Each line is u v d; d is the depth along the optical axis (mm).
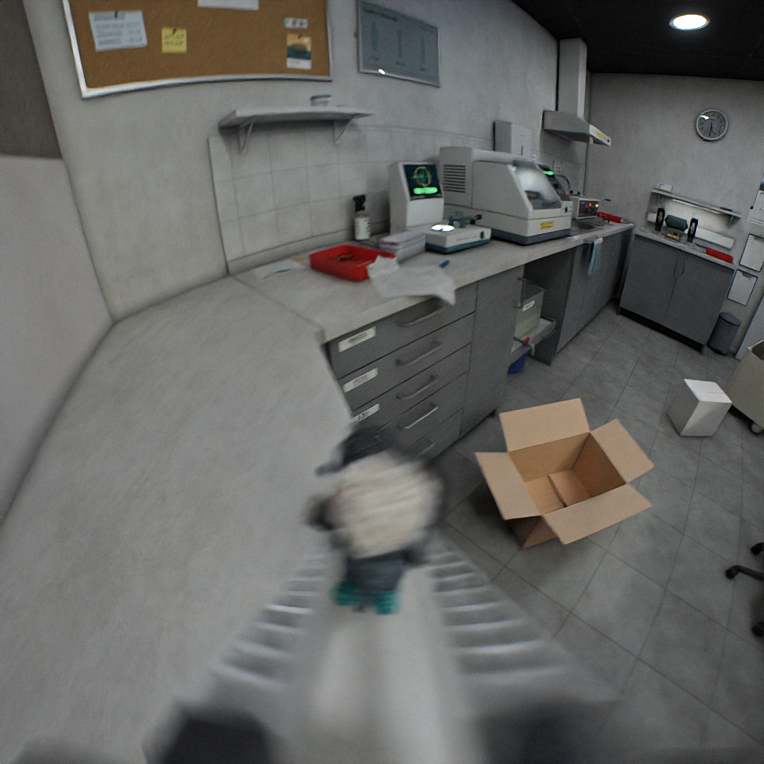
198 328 798
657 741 504
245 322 802
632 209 2647
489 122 1643
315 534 359
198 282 1082
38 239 499
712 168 1824
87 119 566
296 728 51
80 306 695
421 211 1273
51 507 346
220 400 558
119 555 308
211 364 654
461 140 1568
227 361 659
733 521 1041
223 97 797
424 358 1096
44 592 244
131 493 388
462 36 1200
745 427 1519
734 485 1198
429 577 119
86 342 715
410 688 219
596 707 637
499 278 1210
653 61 1545
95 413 532
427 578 124
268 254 1210
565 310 1936
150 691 192
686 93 1659
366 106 1147
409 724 191
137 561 306
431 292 900
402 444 1234
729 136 1581
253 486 413
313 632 83
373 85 1107
